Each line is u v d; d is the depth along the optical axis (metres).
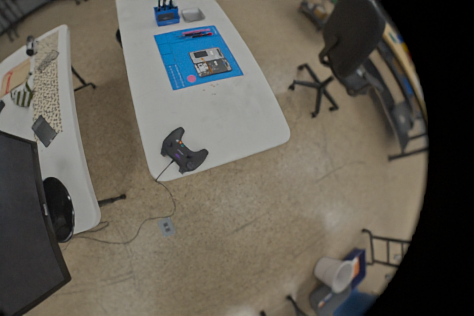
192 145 0.603
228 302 0.977
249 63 0.699
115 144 1.226
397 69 1.534
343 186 1.199
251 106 0.647
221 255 1.067
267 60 1.463
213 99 0.648
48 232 0.408
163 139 0.605
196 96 0.648
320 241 1.087
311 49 1.561
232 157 0.597
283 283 1.008
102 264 1.019
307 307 0.936
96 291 0.961
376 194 1.183
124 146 1.225
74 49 1.442
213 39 0.722
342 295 0.847
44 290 0.284
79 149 0.596
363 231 1.074
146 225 1.103
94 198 0.575
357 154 1.277
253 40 1.521
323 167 1.235
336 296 0.886
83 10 1.610
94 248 1.045
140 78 0.661
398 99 1.557
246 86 0.668
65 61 0.682
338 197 1.175
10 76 0.654
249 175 1.204
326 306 0.863
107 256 1.037
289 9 1.746
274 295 0.984
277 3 1.759
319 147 1.275
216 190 1.173
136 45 0.704
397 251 0.993
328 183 1.203
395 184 1.212
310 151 1.263
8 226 0.280
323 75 1.475
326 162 1.246
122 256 1.043
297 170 1.222
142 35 0.721
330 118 1.350
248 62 0.700
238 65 0.687
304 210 1.149
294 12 1.738
